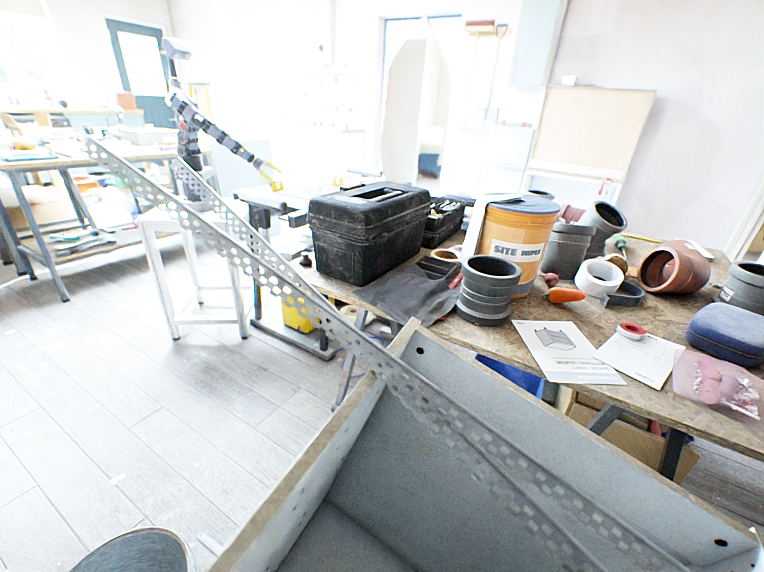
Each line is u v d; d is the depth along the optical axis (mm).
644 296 984
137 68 5317
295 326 2028
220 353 1824
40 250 2000
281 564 851
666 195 3113
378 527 934
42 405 1464
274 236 3399
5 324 1932
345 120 4524
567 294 873
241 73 5136
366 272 913
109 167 518
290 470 352
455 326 791
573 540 372
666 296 993
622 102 2768
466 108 3625
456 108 3761
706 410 605
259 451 1335
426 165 6567
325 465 486
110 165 519
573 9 2973
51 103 4419
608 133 2888
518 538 712
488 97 3447
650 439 971
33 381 1578
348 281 931
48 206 2750
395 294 897
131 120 4937
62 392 1532
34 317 2005
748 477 1362
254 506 1156
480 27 3278
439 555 861
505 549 743
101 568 827
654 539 570
